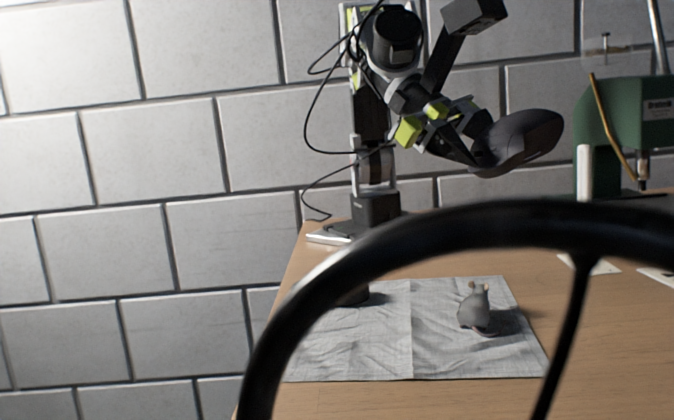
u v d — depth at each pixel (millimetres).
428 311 641
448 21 580
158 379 1330
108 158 1204
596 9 1087
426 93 641
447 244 158
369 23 666
